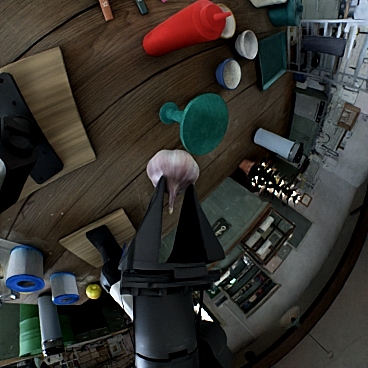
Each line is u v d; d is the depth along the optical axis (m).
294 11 0.195
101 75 0.189
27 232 0.224
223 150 0.532
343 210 2.449
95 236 0.349
